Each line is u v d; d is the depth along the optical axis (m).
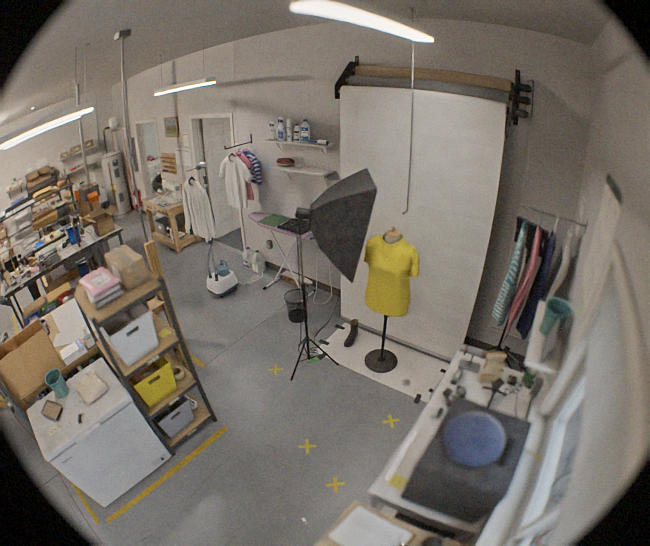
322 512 1.900
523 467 1.102
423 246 2.824
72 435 1.384
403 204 2.769
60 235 3.879
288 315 3.760
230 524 1.751
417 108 2.336
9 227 4.489
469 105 2.098
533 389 1.618
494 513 0.937
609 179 1.153
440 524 1.208
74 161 5.597
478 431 1.157
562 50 1.698
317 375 3.095
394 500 1.279
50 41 1.031
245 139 3.982
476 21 1.981
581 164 2.026
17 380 1.441
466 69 2.261
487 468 1.022
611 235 1.011
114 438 1.677
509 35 1.903
